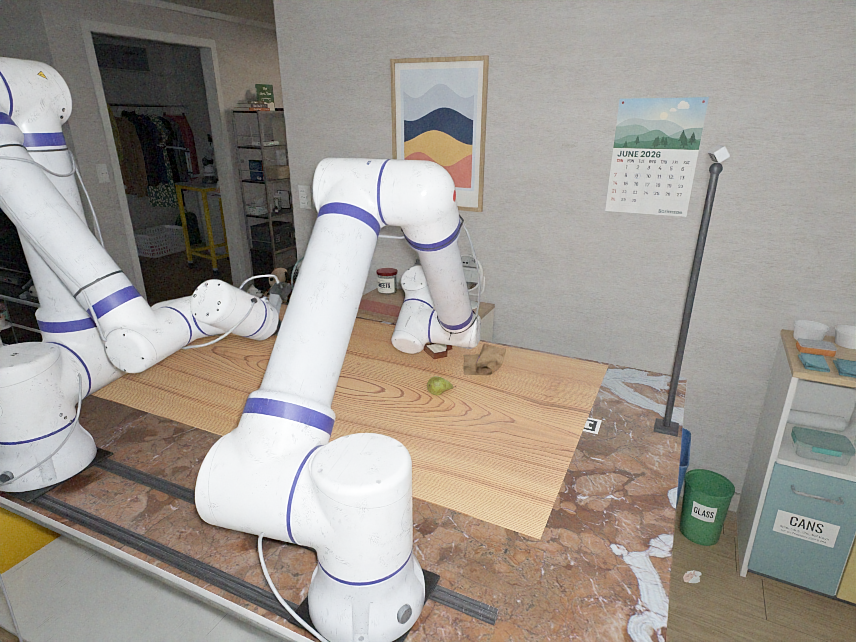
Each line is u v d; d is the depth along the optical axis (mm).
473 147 2383
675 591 2006
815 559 1921
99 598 1698
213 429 1487
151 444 1427
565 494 1247
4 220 3906
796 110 1868
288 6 2563
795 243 1989
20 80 1122
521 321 2559
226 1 3852
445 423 1518
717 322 2187
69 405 1265
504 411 1580
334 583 856
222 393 1673
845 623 1906
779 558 1974
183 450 1401
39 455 1221
